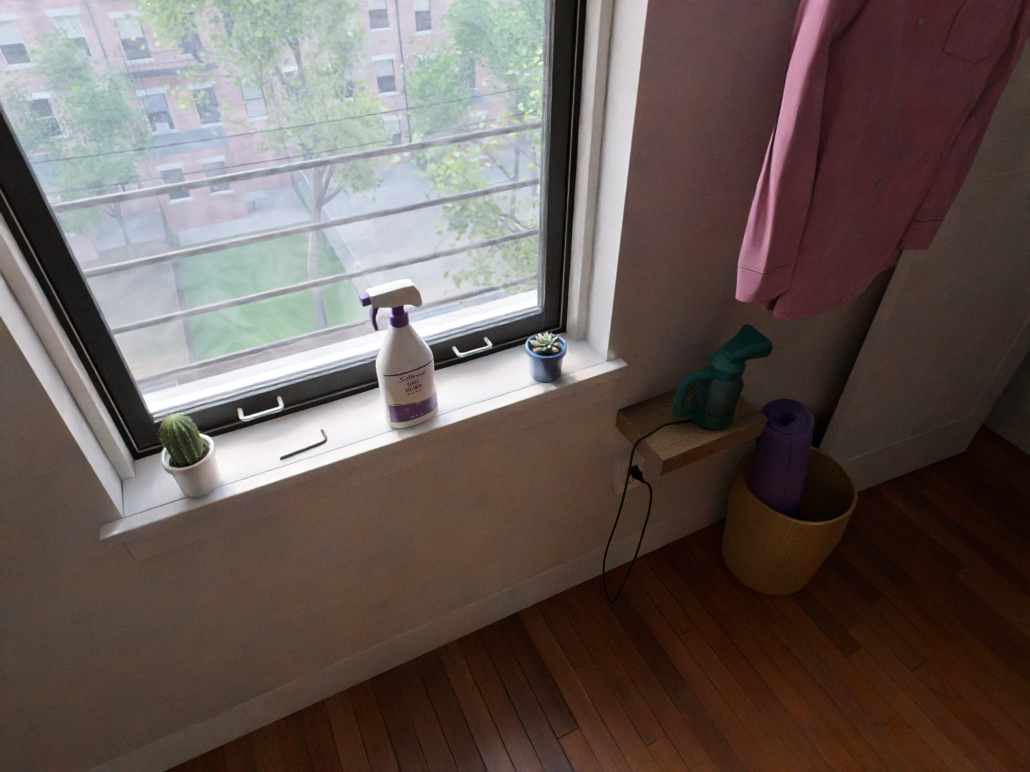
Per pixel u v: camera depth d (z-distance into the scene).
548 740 1.508
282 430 1.187
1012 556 1.888
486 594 1.662
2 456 0.892
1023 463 2.165
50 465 0.930
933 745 1.499
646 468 1.653
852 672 1.629
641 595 1.795
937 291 1.554
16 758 1.247
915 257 1.430
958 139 1.120
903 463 2.057
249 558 1.214
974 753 1.485
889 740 1.507
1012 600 1.780
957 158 1.149
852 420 1.763
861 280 1.227
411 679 1.618
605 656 1.662
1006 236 1.526
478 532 1.490
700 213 1.215
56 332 0.913
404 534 1.375
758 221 1.037
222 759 1.479
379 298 1.024
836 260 1.164
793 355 1.652
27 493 0.940
